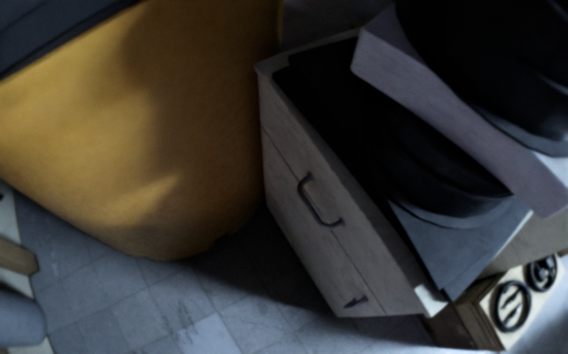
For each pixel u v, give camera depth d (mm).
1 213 1150
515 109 214
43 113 332
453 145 289
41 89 308
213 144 644
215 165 712
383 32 264
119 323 1020
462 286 375
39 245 1111
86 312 1020
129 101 400
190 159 619
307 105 482
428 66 249
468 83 236
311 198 626
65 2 229
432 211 399
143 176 564
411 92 281
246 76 588
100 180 508
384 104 361
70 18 249
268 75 523
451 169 312
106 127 410
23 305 857
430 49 255
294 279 1139
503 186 272
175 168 608
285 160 662
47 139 363
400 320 1080
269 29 582
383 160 407
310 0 1820
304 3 1801
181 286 1105
